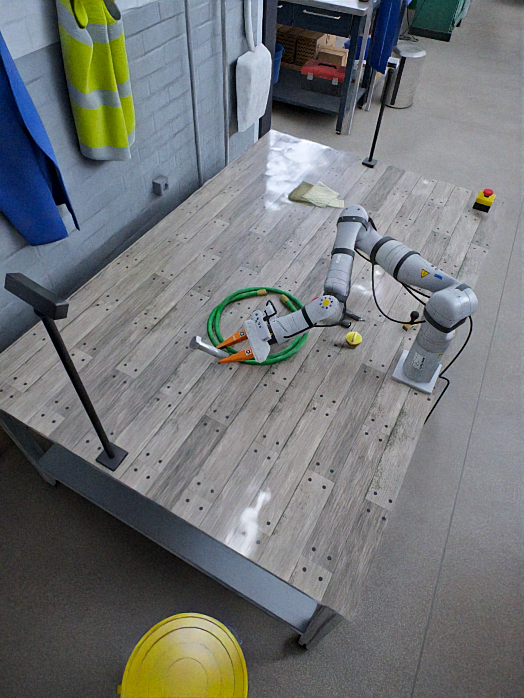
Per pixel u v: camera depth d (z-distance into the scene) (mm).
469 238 1877
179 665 1201
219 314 1522
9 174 1404
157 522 1564
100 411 1291
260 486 1171
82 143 1655
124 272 1660
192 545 1521
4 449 1943
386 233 1874
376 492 1174
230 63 2417
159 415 1290
